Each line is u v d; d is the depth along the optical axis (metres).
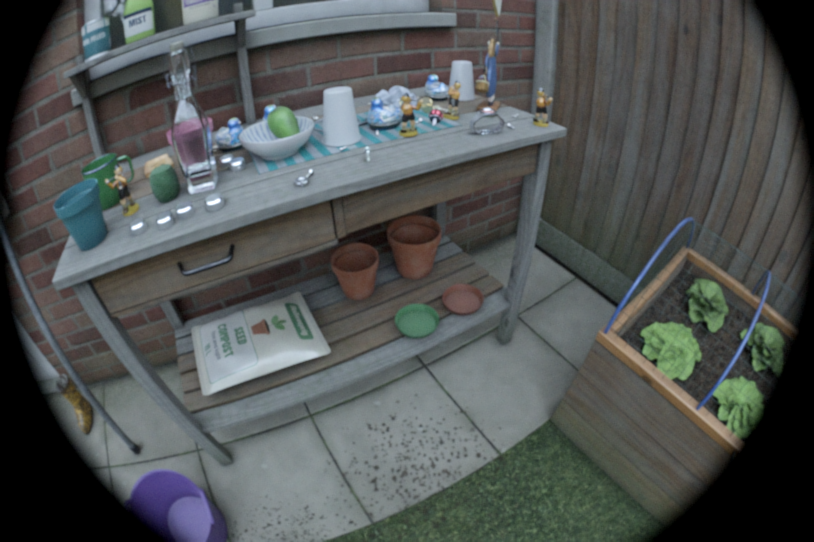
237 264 0.634
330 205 0.688
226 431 0.988
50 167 0.679
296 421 1.062
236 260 0.630
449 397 1.155
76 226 0.432
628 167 1.272
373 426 1.061
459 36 1.250
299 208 0.612
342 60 1.084
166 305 1.039
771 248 0.742
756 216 0.788
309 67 1.041
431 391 1.180
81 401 0.836
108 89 0.698
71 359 0.912
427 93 1.088
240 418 0.836
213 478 0.818
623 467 0.739
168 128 0.886
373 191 0.725
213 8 0.701
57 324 0.839
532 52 1.460
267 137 0.801
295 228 0.669
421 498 0.834
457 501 0.819
